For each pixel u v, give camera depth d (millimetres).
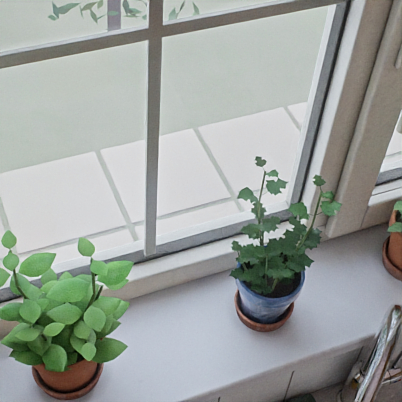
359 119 1076
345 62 1000
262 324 1155
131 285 1173
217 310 1200
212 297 1216
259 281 1092
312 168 1170
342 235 1320
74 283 918
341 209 1209
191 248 1216
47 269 933
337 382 1312
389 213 1279
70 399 1076
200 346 1154
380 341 957
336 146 1116
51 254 944
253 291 1127
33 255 945
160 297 1209
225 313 1197
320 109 1087
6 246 893
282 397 1263
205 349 1151
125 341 1151
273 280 1141
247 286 1132
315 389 1295
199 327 1176
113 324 1013
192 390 1104
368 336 1187
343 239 1314
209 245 1223
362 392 930
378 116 1065
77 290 912
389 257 1263
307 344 1169
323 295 1232
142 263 1190
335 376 1287
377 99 1035
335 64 1026
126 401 1086
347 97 1042
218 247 1221
